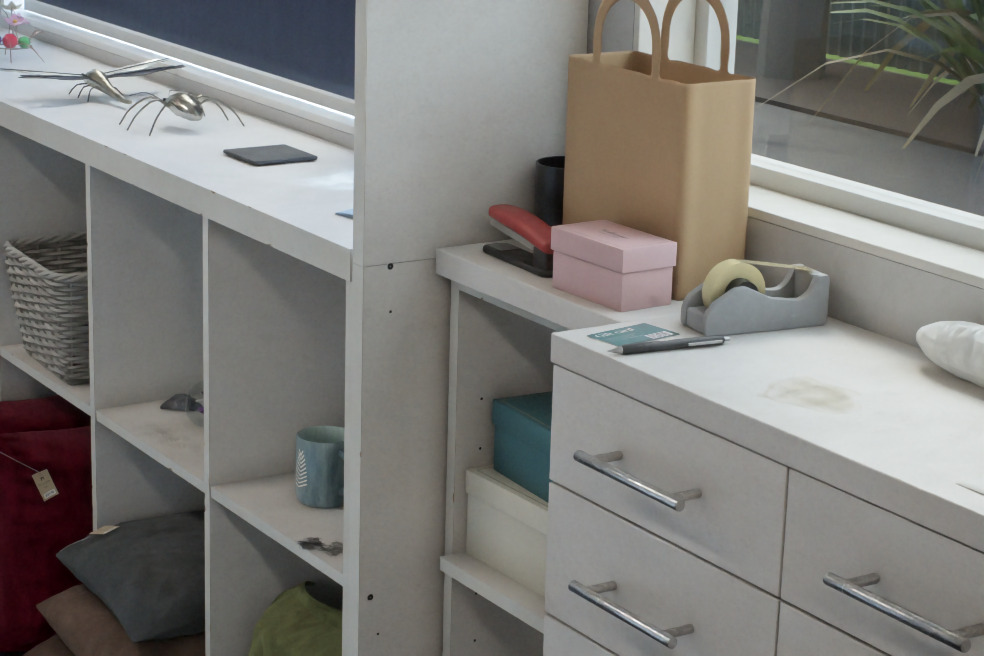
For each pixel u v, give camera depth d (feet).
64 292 11.331
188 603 10.410
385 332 8.758
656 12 8.689
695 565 7.083
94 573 10.758
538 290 8.180
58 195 12.193
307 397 10.296
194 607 10.417
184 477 10.350
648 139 8.081
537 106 8.897
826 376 7.185
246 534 10.293
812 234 7.952
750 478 6.792
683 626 7.118
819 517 6.541
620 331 7.631
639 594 7.363
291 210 9.341
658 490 6.977
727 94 7.958
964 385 7.131
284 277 10.076
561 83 8.934
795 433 6.599
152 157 10.352
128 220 11.022
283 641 9.835
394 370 8.824
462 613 9.186
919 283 7.522
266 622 10.004
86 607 10.851
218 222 9.659
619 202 8.280
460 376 8.893
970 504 6.038
